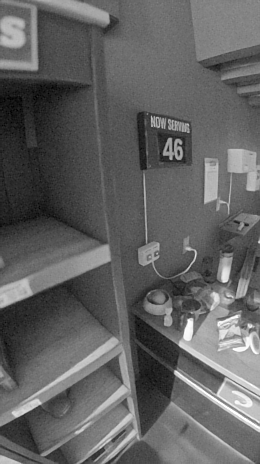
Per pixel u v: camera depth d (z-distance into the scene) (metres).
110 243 0.335
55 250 0.329
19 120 0.454
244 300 0.961
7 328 0.472
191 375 0.815
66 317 0.528
